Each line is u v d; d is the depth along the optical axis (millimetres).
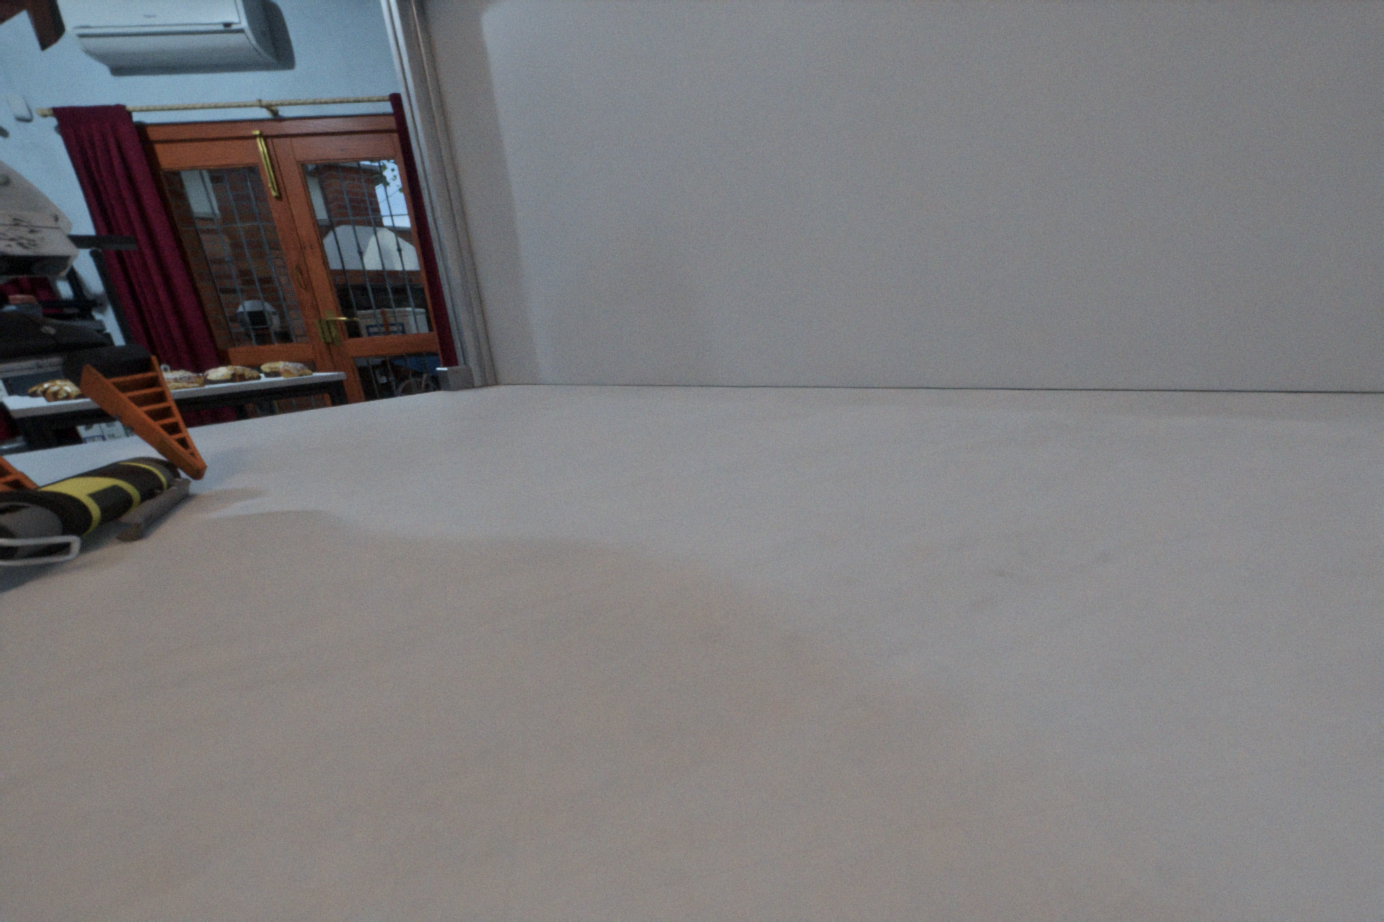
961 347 487
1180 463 245
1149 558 162
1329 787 86
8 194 315
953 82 437
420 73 805
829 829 86
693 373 679
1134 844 80
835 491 245
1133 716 103
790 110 519
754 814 89
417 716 119
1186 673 113
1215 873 75
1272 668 113
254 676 139
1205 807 84
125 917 81
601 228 704
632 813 91
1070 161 407
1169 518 189
